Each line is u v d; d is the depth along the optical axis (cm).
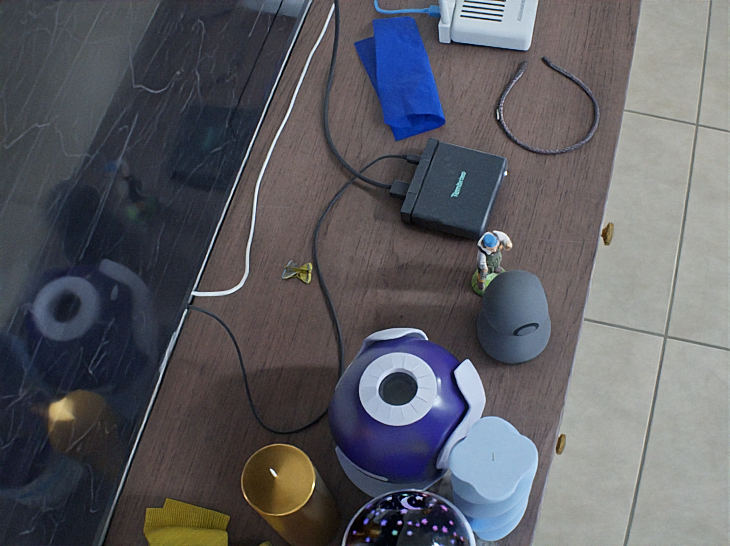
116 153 66.6
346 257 116.6
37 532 65.7
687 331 165.3
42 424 63.9
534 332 104.0
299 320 113.6
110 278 69.7
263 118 127.6
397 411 91.0
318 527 94.3
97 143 63.7
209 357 112.7
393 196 118.2
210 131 82.0
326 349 111.6
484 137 122.1
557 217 116.0
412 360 93.2
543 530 153.0
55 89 57.1
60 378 65.2
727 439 156.0
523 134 121.7
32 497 64.2
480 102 124.5
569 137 120.8
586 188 117.4
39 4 53.2
